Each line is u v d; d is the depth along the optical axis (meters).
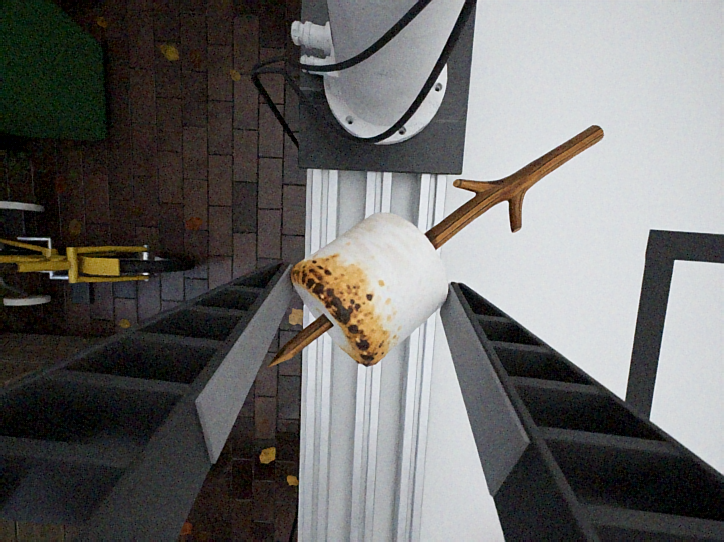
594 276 0.358
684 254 0.353
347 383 0.378
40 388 0.052
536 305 0.363
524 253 0.356
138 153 1.199
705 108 0.334
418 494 0.361
